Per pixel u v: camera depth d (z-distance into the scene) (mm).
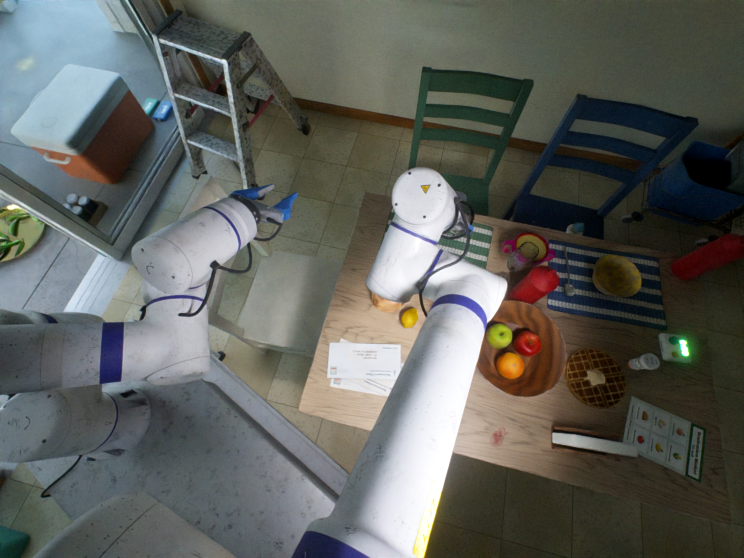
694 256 1065
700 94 1740
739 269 1974
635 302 1102
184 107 1853
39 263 1970
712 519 881
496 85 1235
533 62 1791
